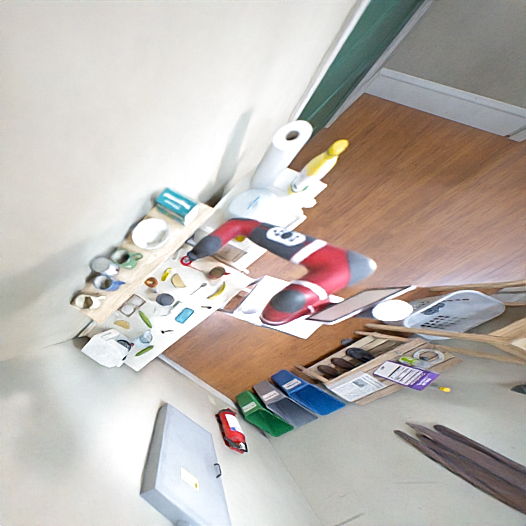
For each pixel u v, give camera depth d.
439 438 0.916
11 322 0.661
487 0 0.935
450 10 1.002
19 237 0.410
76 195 0.424
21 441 0.611
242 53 0.423
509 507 0.738
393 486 0.982
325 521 1.049
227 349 2.013
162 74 0.342
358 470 1.125
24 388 0.797
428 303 1.365
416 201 1.422
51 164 0.336
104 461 0.700
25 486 0.517
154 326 1.307
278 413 1.634
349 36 0.677
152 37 0.289
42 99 0.261
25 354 0.987
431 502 0.866
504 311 1.263
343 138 1.484
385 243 1.511
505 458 0.770
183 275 1.192
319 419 1.534
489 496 0.783
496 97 1.152
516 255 1.321
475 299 1.286
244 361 1.981
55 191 0.382
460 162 1.328
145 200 0.623
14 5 0.191
